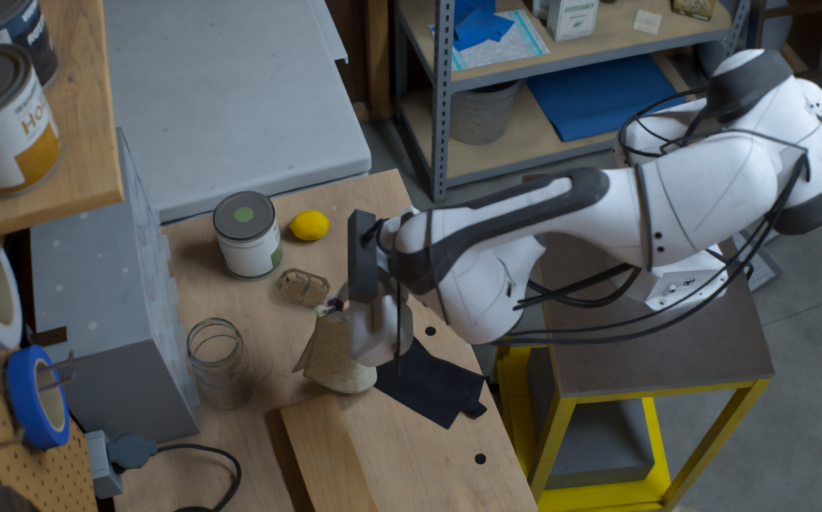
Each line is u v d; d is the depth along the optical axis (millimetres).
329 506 1217
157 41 1923
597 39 2446
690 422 2278
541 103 2850
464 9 2500
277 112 1779
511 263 1001
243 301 1470
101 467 1141
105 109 896
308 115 1773
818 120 954
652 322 1453
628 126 1214
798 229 904
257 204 1442
